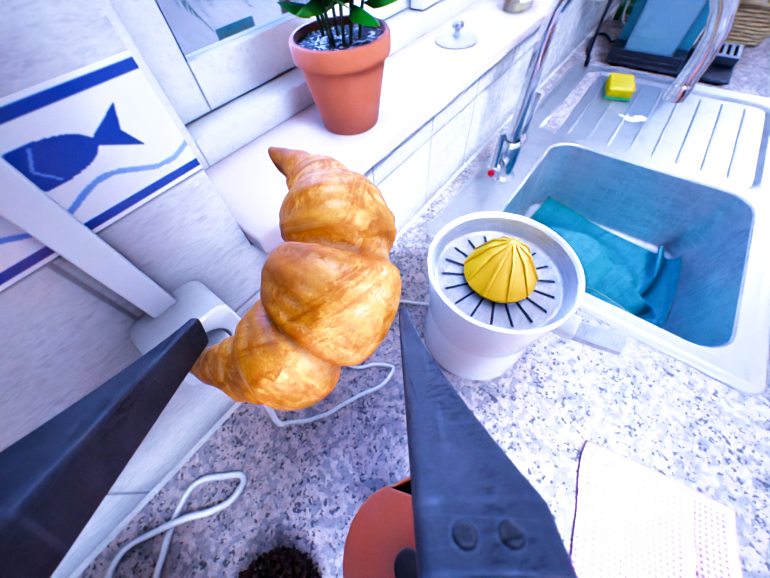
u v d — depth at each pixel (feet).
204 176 0.760
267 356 0.382
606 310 1.513
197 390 1.122
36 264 0.585
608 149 2.229
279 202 0.990
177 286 0.849
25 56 0.459
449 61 1.507
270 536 1.103
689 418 1.234
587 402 1.290
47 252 0.589
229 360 0.441
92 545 1.079
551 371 1.371
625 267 2.206
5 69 0.450
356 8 0.894
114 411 0.312
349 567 0.675
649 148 2.240
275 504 1.156
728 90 2.593
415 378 0.314
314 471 1.209
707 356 1.359
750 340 1.387
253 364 0.382
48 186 0.546
